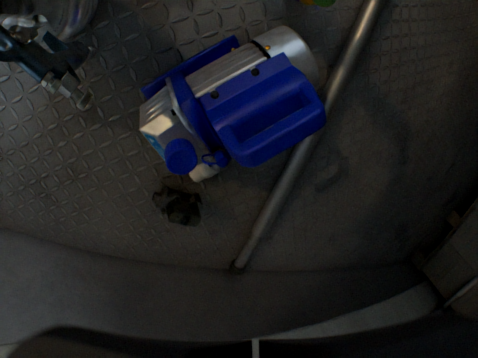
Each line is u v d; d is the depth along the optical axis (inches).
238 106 11.86
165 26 13.92
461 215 77.41
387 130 27.09
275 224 29.46
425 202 46.04
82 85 13.91
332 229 35.34
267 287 32.59
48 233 18.98
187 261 28.01
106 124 16.12
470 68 27.00
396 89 23.85
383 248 50.58
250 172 23.38
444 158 38.46
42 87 12.63
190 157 12.50
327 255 40.20
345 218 34.91
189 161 12.62
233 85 12.62
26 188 15.78
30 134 13.85
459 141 37.88
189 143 12.74
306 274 39.71
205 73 13.44
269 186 25.33
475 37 23.69
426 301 55.53
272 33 13.43
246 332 24.53
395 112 25.85
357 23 16.94
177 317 21.95
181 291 24.98
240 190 24.26
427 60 23.02
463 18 21.11
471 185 60.24
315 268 41.66
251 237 27.44
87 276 19.58
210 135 13.25
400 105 25.51
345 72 18.54
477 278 48.96
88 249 21.87
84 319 15.87
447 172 42.98
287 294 33.33
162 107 12.69
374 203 35.85
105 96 15.01
